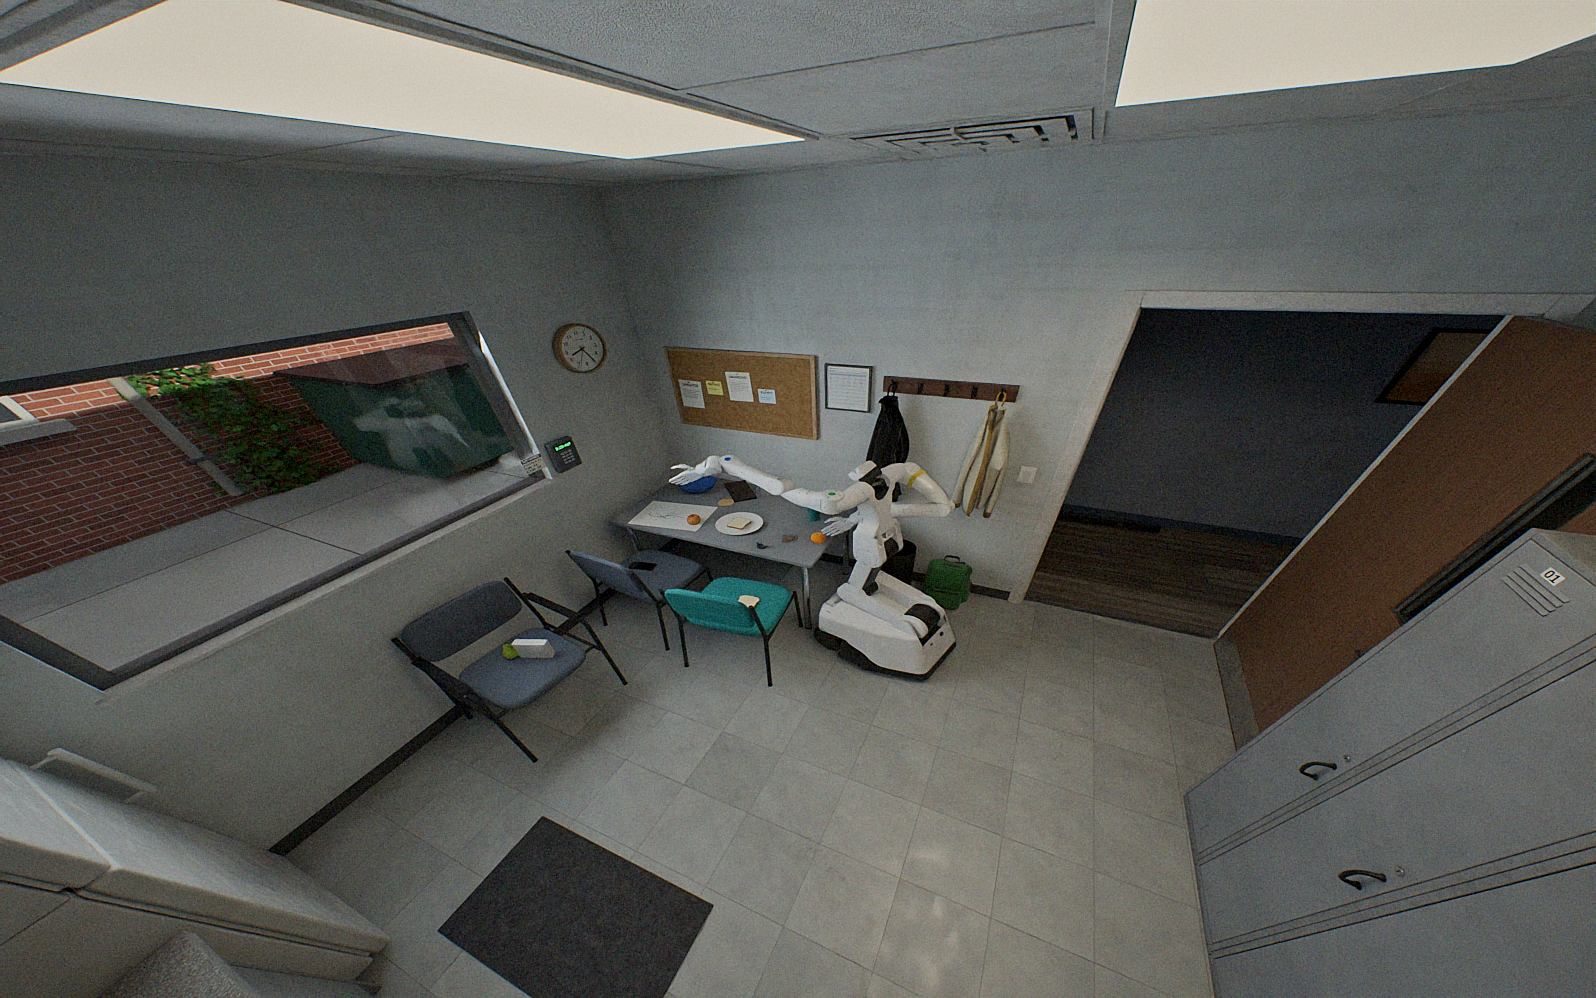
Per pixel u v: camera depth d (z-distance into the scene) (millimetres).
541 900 1785
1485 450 1452
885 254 2079
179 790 1621
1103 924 1672
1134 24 582
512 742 2354
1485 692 997
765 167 1878
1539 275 1446
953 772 2151
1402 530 1661
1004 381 2234
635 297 2697
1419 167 1402
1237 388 3015
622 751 2293
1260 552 3451
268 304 1501
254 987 1157
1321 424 2972
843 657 2673
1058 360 2091
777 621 2507
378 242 1695
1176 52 690
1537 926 811
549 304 2319
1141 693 2471
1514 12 592
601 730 2394
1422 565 1536
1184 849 1860
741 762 2225
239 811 1781
